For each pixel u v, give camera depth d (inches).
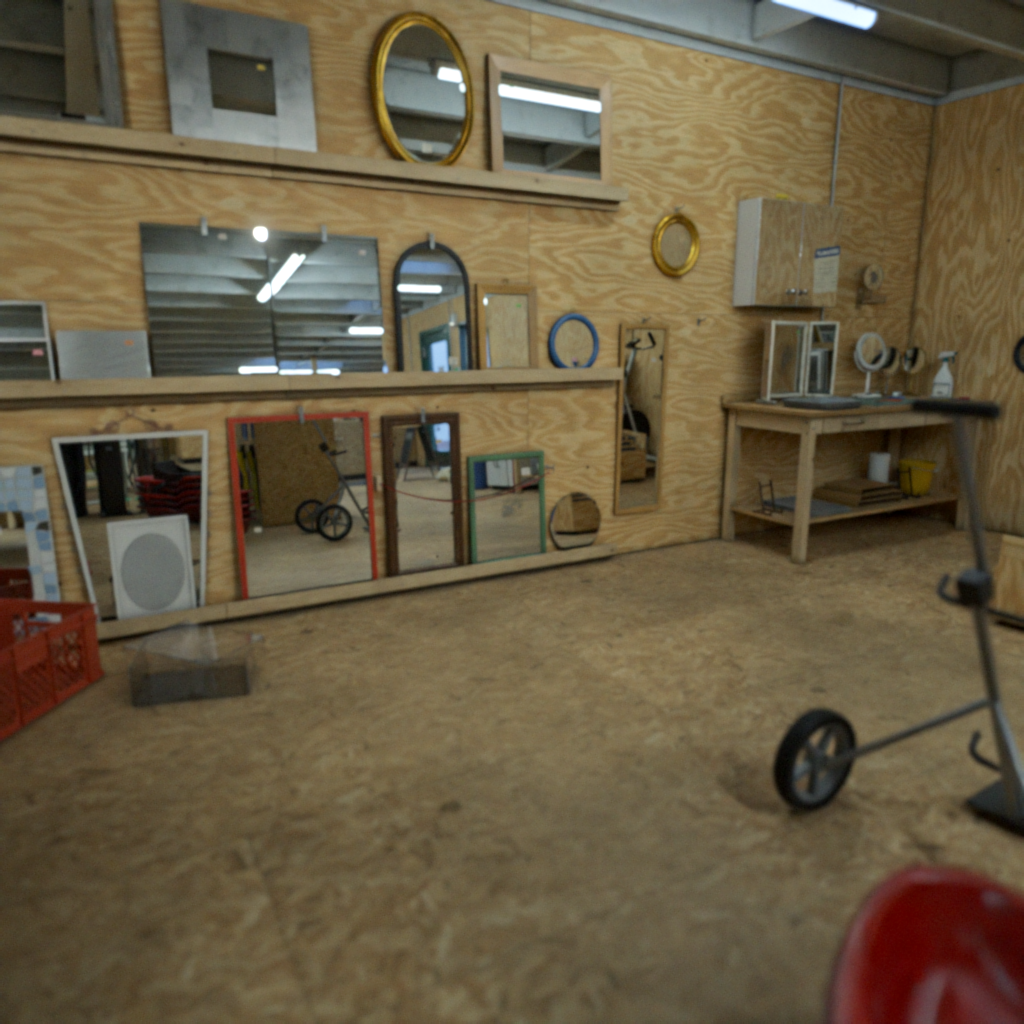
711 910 60.51
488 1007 51.72
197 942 57.22
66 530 109.16
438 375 128.80
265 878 63.99
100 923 59.06
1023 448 171.68
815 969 54.88
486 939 57.55
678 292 154.27
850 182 172.01
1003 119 168.31
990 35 145.88
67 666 102.36
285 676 102.02
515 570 143.55
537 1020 50.74
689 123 148.03
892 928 41.65
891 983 40.36
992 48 148.75
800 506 151.27
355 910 60.44
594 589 137.41
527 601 131.12
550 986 53.40
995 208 171.60
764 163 158.92
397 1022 50.58
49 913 60.07
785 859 66.43
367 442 127.28
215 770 79.90
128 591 112.87
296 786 77.08
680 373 158.38
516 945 56.99
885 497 170.89
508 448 141.83
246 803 74.26
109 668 104.38
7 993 52.75
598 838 69.17
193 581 116.92
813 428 147.71
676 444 161.40
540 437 144.76
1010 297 170.80
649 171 145.62
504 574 145.48
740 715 91.72
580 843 68.48
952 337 182.85
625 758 82.31
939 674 102.98
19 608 101.51
